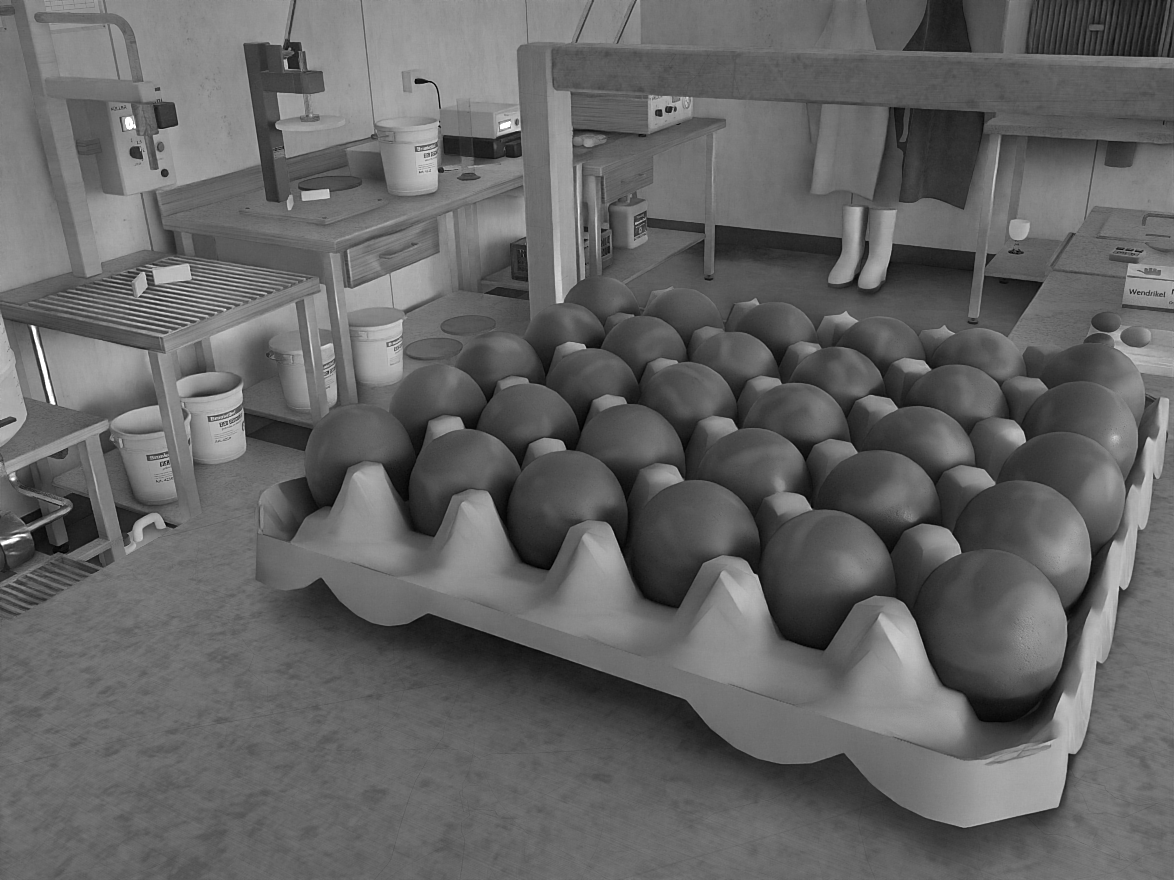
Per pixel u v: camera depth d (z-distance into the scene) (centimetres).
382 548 39.6
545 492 37.5
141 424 321.1
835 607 32.9
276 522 42.9
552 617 35.2
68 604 41.7
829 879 28.8
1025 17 491.8
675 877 29.0
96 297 305.3
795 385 43.6
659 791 31.8
